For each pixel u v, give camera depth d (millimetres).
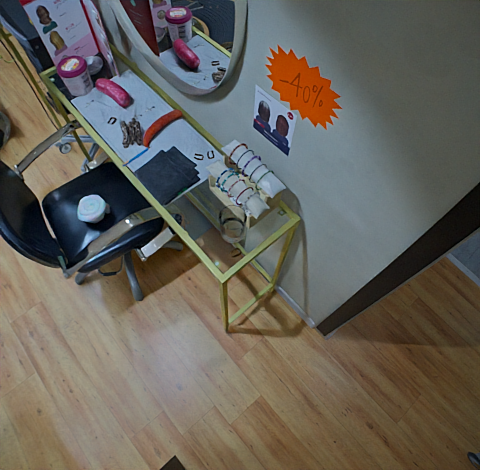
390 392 1567
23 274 1808
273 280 1609
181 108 1273
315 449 1461
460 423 1509
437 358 1636
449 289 1797
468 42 449
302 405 1543
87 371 1596
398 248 826
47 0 1140
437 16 458
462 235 630
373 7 515
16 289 1769
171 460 1331
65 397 1541
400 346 1663
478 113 489
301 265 1347
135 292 1710
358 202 839
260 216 1036
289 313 1731
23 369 1591
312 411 1531
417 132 593
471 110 494
